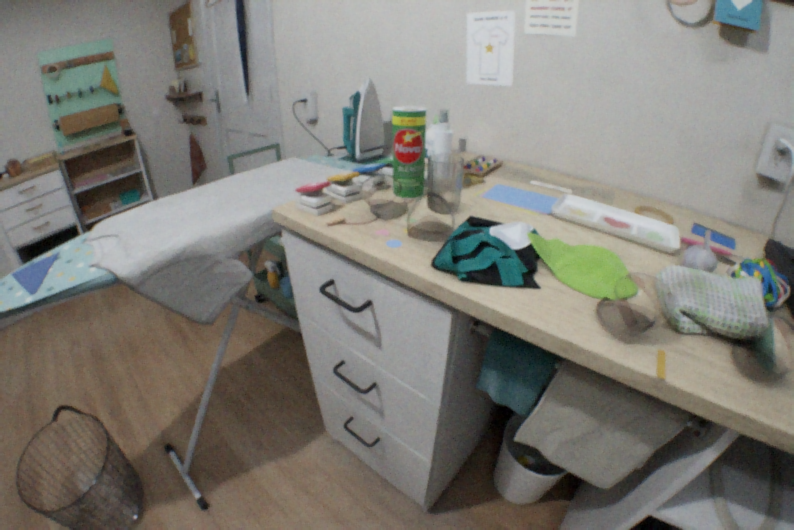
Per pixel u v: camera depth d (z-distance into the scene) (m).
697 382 0.275
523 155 0.944
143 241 0.621
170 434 1.075
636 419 0.382
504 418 1.197
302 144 1.593
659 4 0.559
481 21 0.849
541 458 1.005
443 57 0.973
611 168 0.795
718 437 0.282
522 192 0.736
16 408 0.997
